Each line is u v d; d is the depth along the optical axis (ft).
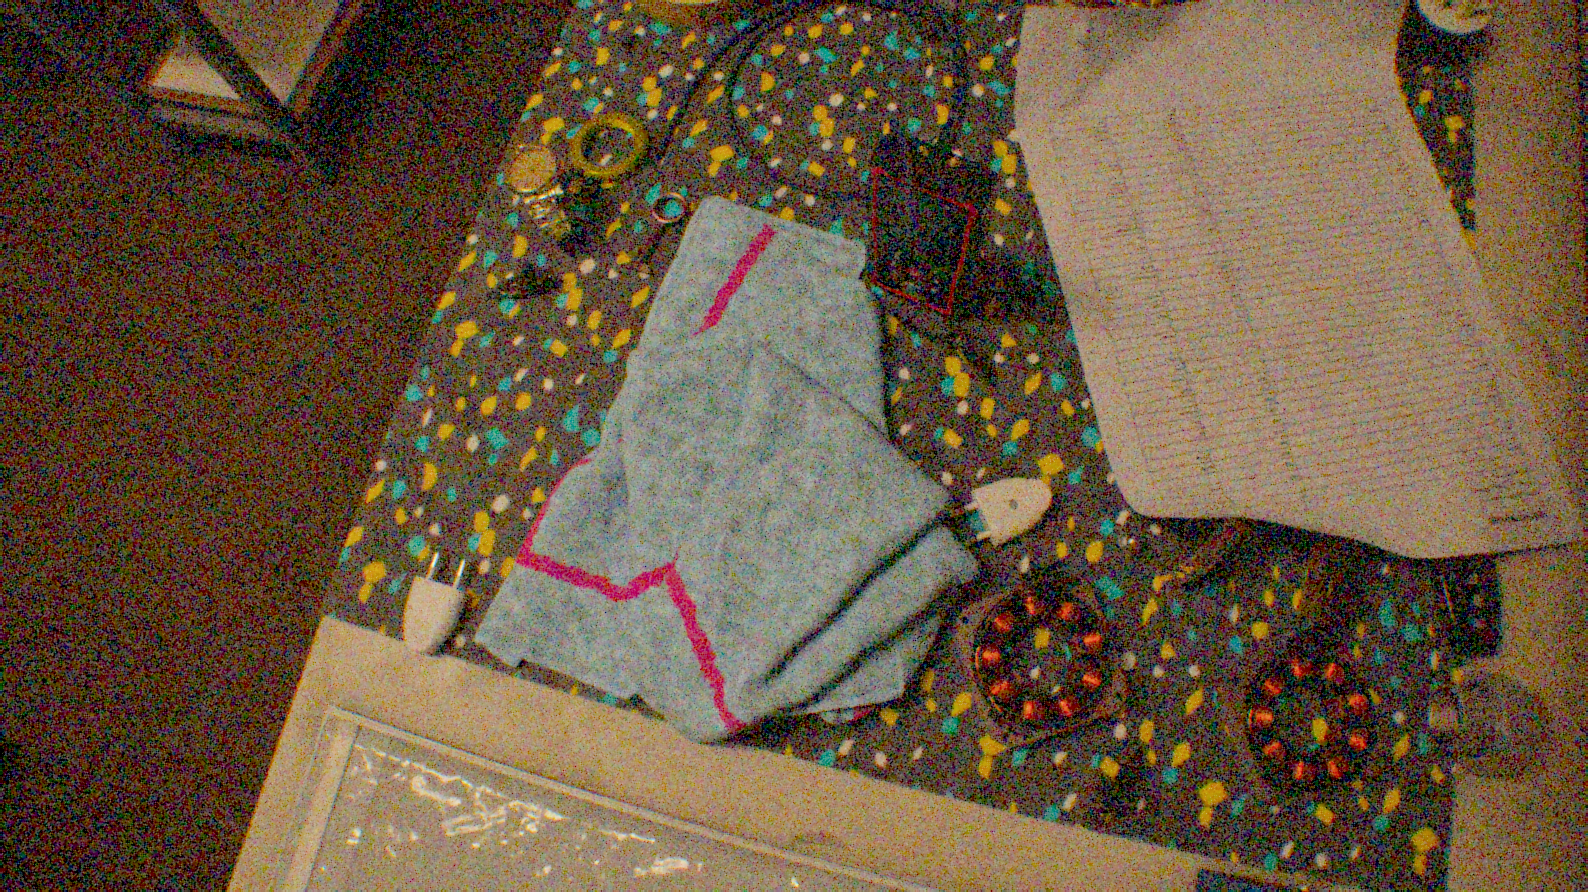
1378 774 1.655
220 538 4.984
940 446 1.895
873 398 1.871
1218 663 1.737
